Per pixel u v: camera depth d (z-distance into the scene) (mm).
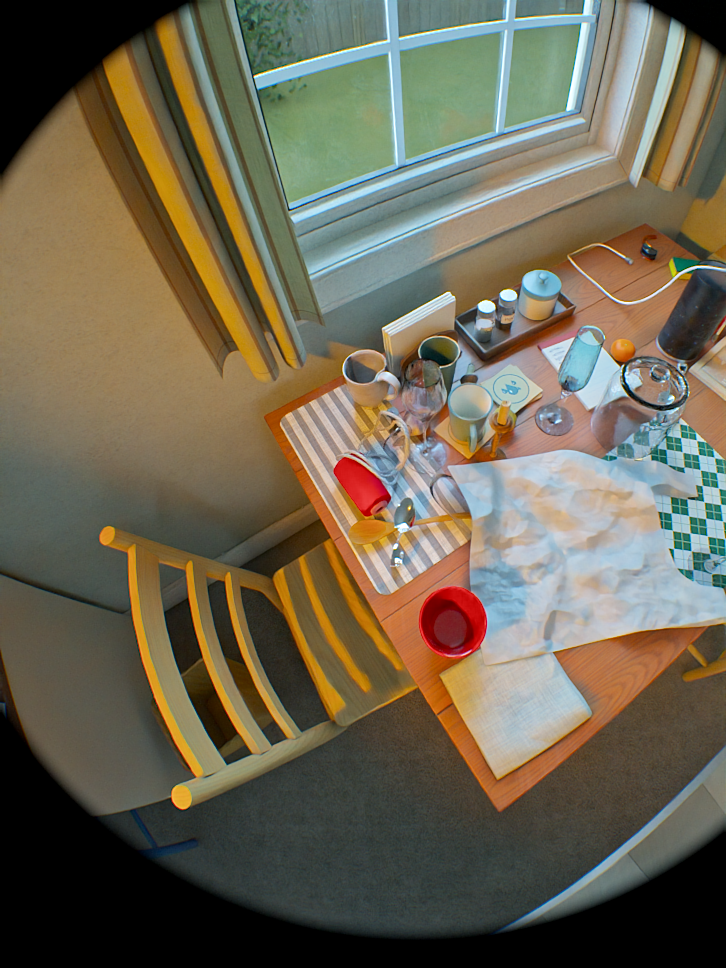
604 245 1116
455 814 1098
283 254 655
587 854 1020
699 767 1110
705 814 1035
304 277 679
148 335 690
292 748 669
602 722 593
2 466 679
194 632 1365
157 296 651
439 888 998
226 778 489
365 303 927
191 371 797
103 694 931
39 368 610
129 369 714
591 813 1078
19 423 649
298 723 1228
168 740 974
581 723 589
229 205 466
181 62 333
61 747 690
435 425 858
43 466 738
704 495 760
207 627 698
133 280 609
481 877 1009
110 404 739
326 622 960
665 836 1020
